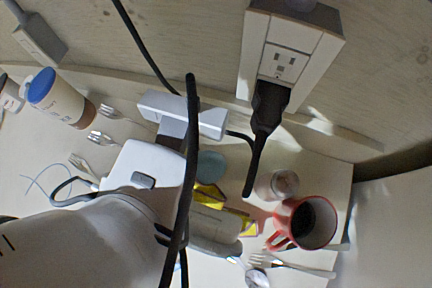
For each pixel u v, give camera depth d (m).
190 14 0.160
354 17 0.106
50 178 0.341
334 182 0.336
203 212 0.222
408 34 0.088
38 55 0.213
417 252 0.135
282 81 0.156
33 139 0.373
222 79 0.258
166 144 0.166
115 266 0.064
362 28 0.111
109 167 0.350
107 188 0.133
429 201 0.148
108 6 0.160
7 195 0.320
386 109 0.185
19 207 0.313
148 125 0.370
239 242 0.194
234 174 0.345
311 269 0.287
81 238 0.061
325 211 0.258
